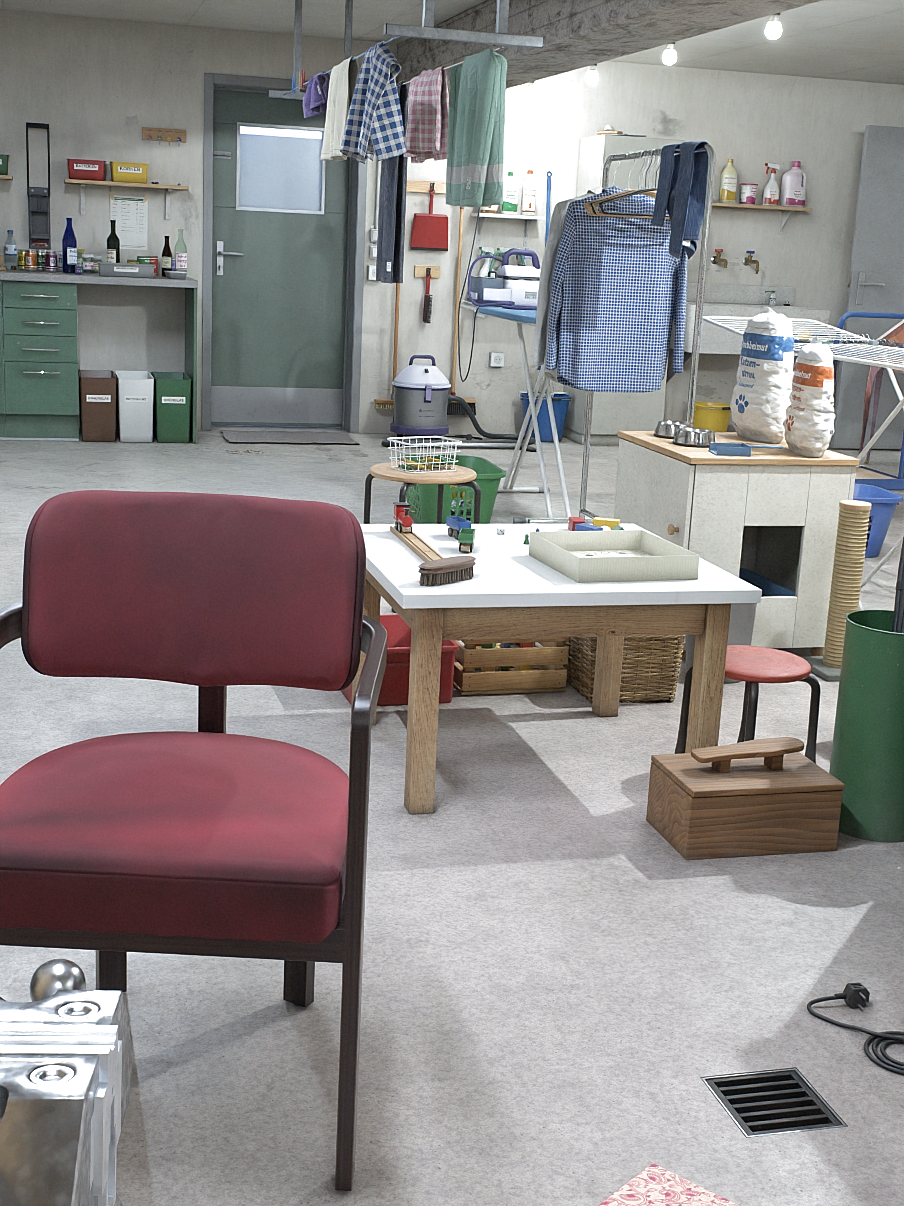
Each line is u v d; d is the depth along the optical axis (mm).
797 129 9683
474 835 3155
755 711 3392
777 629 4600
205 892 1851
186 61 8654
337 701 4010
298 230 9242
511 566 3390
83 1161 1168
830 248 9937
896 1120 2192
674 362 5882
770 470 4465
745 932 2769
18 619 2164
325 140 5687
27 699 3901
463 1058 2297
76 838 1891
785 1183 2030
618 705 3993
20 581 5157
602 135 8948
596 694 4000
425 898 2844
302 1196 1952
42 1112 1151
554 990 2519
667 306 5874
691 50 8589
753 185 9550
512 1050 2326
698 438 4611
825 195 9839
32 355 8268
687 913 2836
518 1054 2316
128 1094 1426
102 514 2206
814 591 4601
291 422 9513
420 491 6340
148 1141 2052
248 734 3715
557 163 9340
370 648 2043
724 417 9611
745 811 3088
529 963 2608
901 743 3177
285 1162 2021
